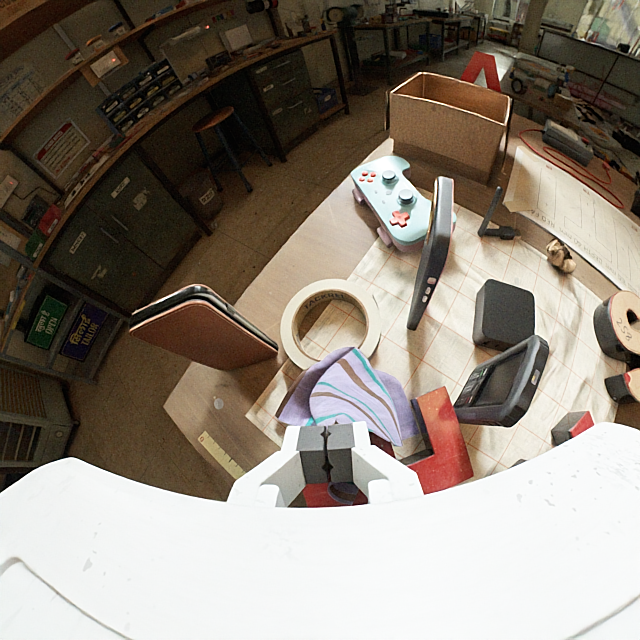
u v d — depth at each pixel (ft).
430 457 0.589
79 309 3.477
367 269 0.987
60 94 1.793
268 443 0.828
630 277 0.623
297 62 3.730
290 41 3.371
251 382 0.925
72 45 1.348
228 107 3.923
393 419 0.572
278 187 5.148
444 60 7.753
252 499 0.180
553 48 4.117
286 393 0.829
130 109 2.970
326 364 0.771
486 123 0.708
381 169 1.018
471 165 0.934
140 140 2.676
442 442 0.596
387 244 0.971
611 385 0.516
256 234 4.733
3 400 2.287
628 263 0.645
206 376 0.974
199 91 2.777
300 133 5.389
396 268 0.962
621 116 4.072
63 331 3.281
